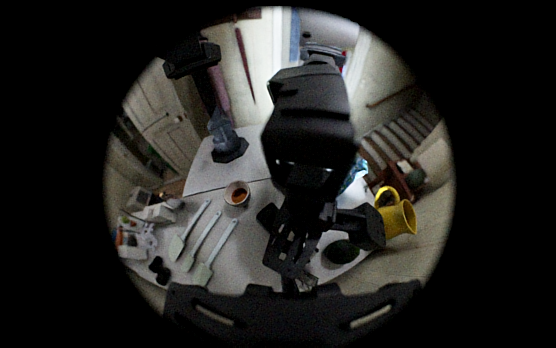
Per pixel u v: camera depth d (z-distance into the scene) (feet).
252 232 0.779
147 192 2.748
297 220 0.351
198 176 1.195
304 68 0.177
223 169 1.260
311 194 0.240
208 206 0.877
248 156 1.391
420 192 1.026
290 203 0.307
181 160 2.937
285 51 1.519
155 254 0.476
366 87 2.094
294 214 0.301
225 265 0.608
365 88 2.143
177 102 1.224
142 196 2.386
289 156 0.201
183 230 0.711
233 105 2.368
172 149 2.377
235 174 1.216
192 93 1.533
